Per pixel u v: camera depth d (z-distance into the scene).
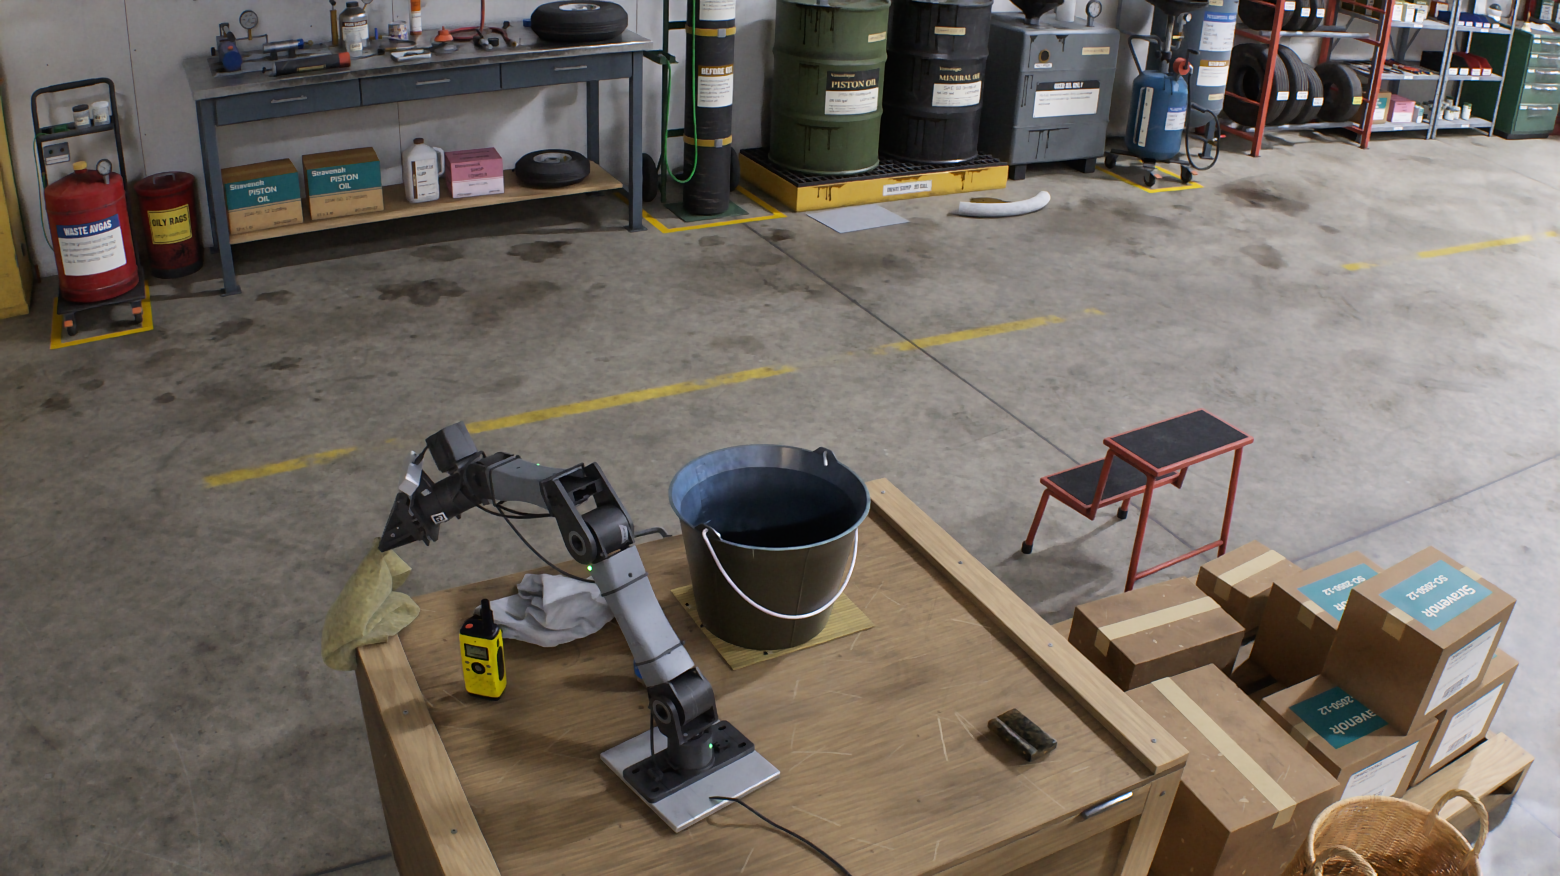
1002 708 1.943
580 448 4.071
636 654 1.737
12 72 4.776
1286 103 7.654
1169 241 6.096
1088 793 1.779
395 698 1.880
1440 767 2.660
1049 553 3.635
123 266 4.751
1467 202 7.236
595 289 5.233
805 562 1.928
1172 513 3.850
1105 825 1.817
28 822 2.500
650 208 6.161
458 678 1.957
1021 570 3.555
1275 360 4.903
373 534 3.589
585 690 1.948
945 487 3.941
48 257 5.240
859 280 5.425
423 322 4.895
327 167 5.291
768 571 1.928
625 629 1.734
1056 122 6.758
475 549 3.547
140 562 3.402
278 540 3.538
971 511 3.822
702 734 1.761
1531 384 4.855
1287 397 4.610
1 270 4.748
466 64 5.072
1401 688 2.409
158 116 5.195
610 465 3.984
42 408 4.182
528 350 4.698
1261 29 7.457
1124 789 1.789
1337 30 8.002
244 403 4.261
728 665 2.017
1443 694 2.433
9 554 3.391
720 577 1.968
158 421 4.127
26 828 2.483
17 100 4.844
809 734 1.880
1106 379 4.670
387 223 5.895
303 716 2.896
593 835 1.682
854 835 1.701
